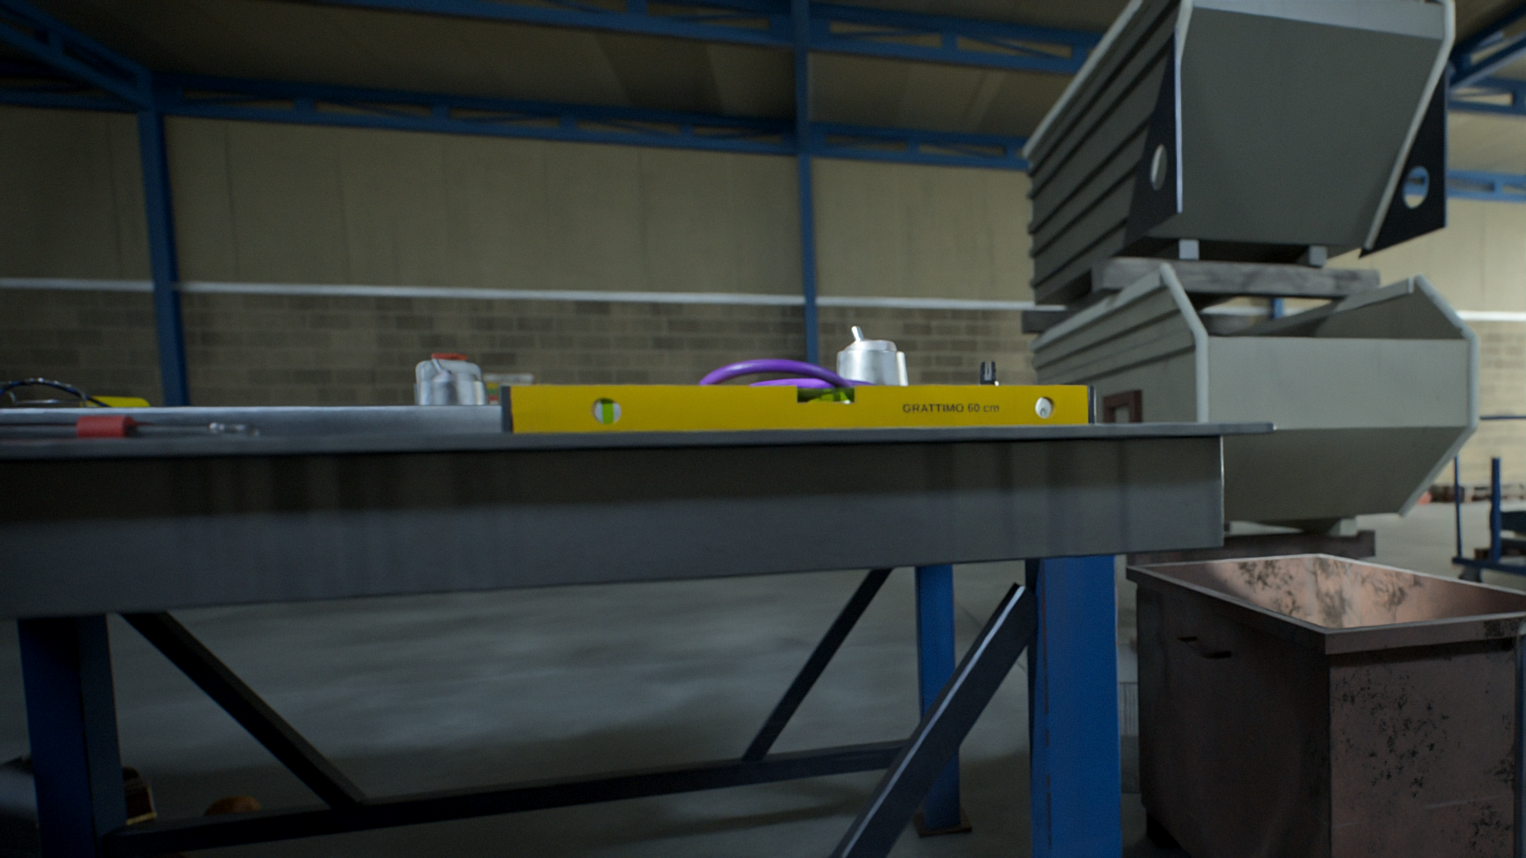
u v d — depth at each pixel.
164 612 1.634
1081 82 3.941
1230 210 3.469
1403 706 1.266
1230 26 3.020
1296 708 1.320
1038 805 0.934
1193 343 2.879
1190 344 2.890
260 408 1.141
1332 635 1.203
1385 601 1.830
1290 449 3.050
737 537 0.797
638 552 0.775
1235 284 3.615
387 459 0.720
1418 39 3.214
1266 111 3.246
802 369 0.899
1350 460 3.178
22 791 1.816
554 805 1.803
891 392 0.936
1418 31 3.204
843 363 1.222
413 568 0.729
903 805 0.873
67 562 0.667
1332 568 2.012
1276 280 3.673
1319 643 1.214
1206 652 1.520
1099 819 0.910
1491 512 4.592
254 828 1.665
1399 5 3.175
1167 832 1.914
